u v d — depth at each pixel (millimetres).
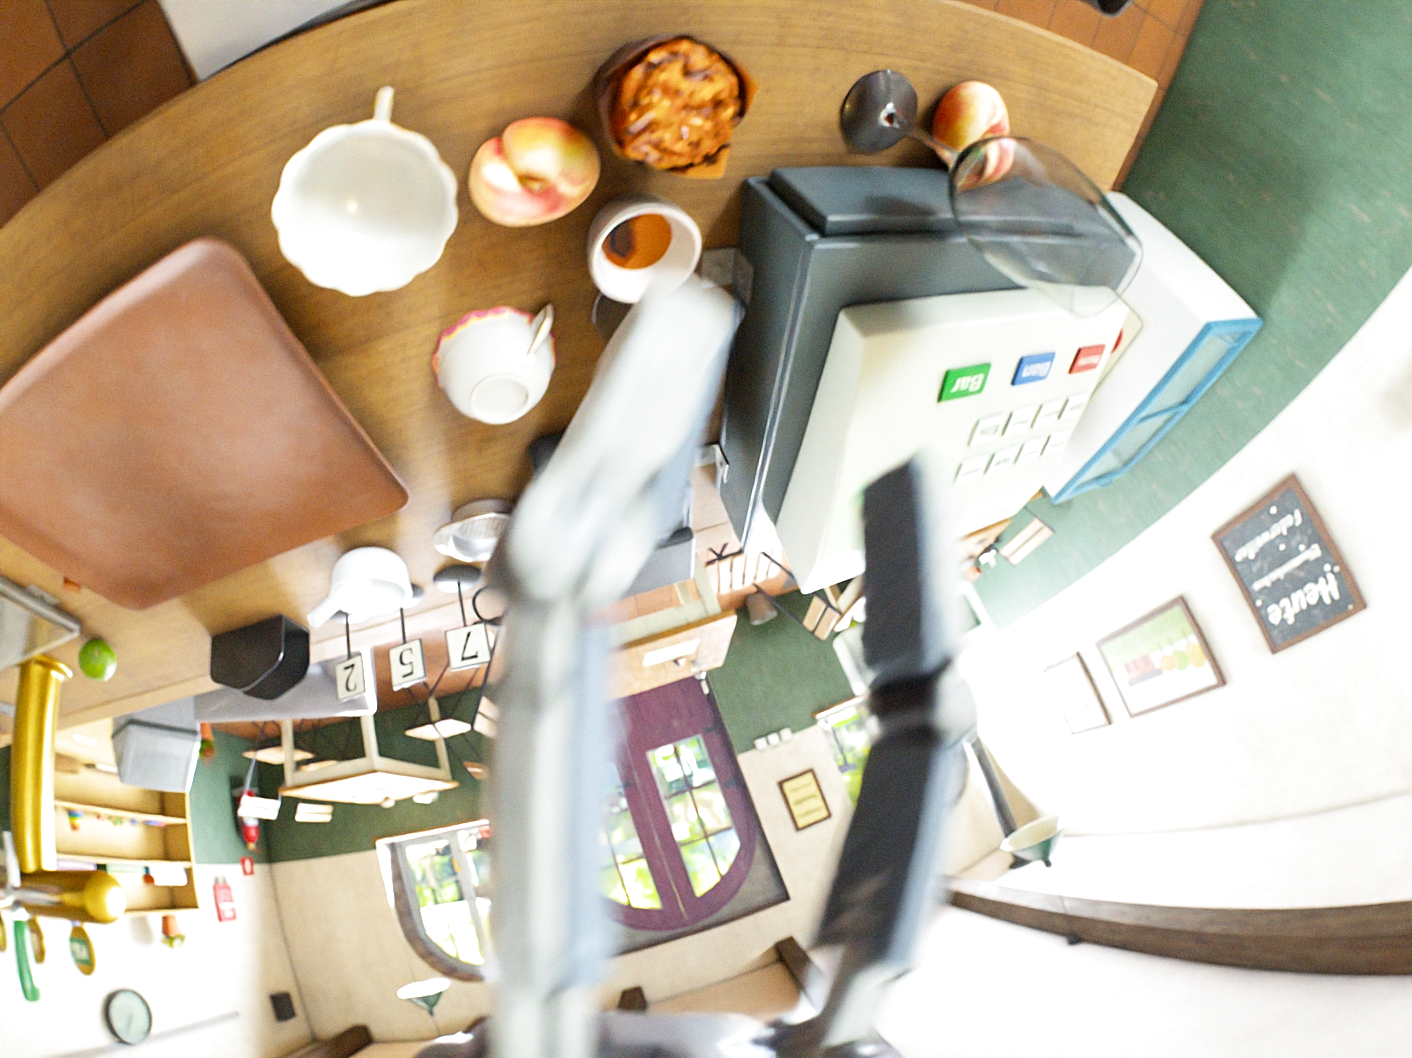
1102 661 2294
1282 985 496
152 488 330
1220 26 656
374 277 261
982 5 804
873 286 321
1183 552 1712
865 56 259
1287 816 1134
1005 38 248
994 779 2993
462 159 255
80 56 275
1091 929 1424
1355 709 875
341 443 402
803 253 296
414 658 606
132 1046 880
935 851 50
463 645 619
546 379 399
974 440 431
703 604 1889
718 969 2887
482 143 251
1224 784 1513
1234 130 856
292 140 196
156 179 163
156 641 511
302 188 205
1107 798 2328
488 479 527
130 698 600
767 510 557
